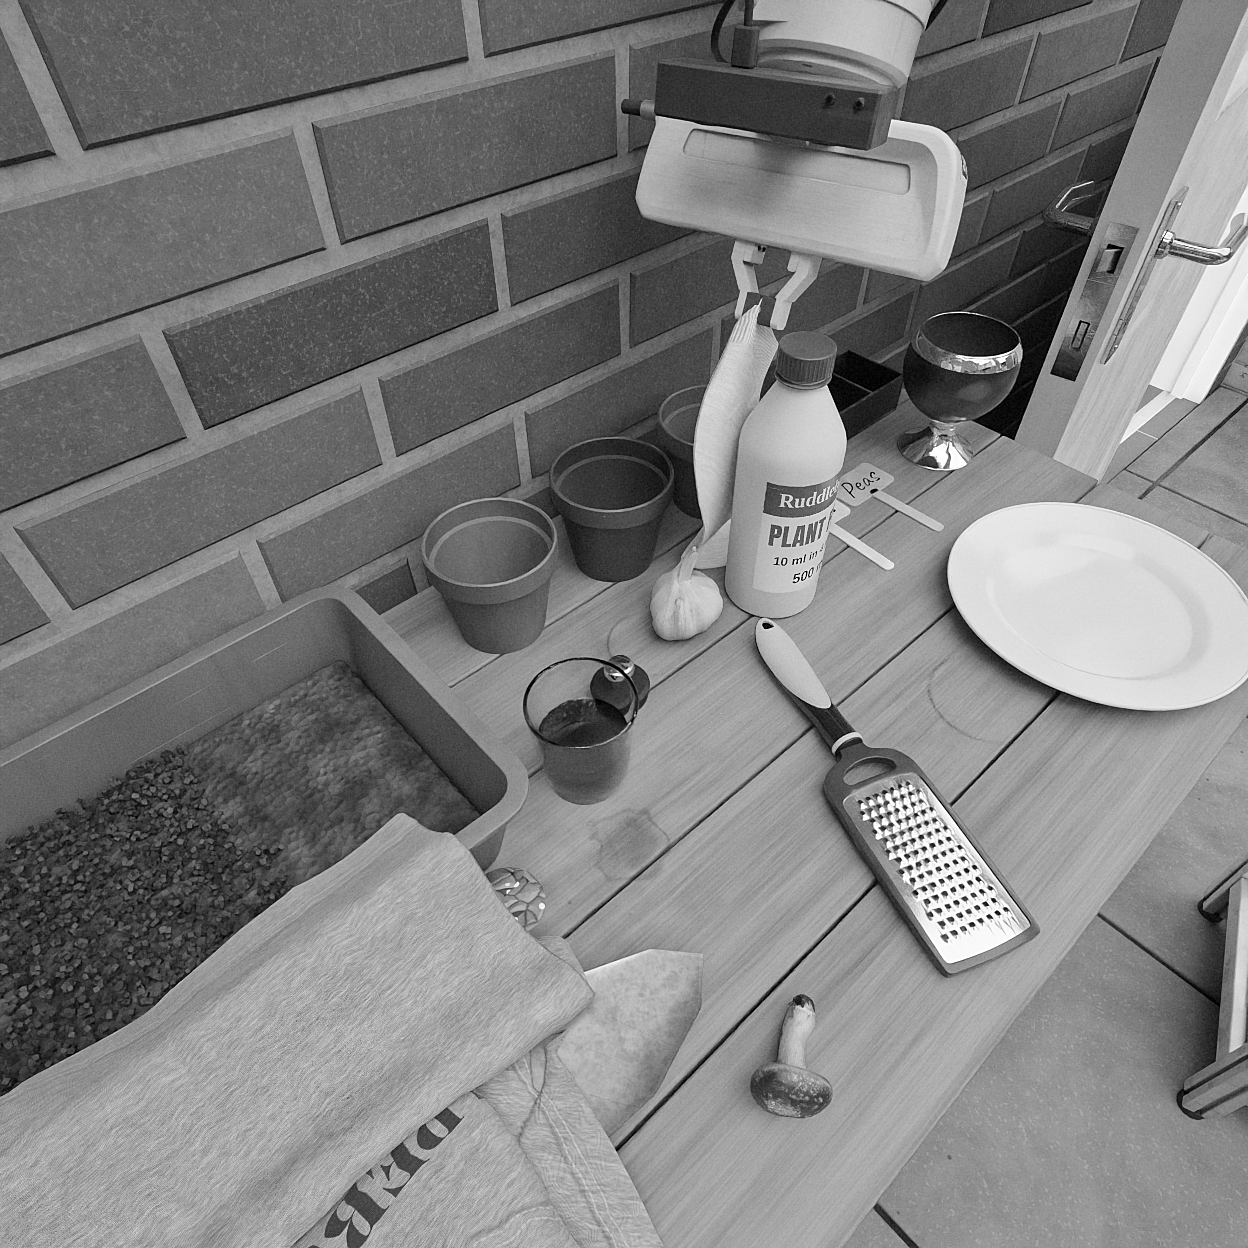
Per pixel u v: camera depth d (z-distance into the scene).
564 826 0.531
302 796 0.514
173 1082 0.363
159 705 0.527
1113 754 0.562
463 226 0.534
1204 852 1.445
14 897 0.472
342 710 0.559
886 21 0.443
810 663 0.620
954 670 0.614
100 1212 0.349
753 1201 0.394
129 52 0.374
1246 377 2.398
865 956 0.472
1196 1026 1.252
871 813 0.518
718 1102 0.423
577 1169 0.387
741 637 0.639
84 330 0.424
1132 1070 1.213
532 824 0.533
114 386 0.445
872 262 0.491
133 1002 0.432
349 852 0.488
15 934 0.457
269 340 0.488
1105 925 1.360
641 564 0.676
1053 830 0.524
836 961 0.471
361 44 0.435
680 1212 0.392
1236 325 2.225
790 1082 0.401
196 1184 0.361
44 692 0.512
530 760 0.566
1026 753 0.564
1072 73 0.930
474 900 0.440
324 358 0.517
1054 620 0.638
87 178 0.391
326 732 0.547
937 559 0.695
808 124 0.425
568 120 0.541
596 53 0.531
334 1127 0.374
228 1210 0.356
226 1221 0.352
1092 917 0.486
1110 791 0.543
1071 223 0.809
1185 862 1.433
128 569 0.506
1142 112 0.685
